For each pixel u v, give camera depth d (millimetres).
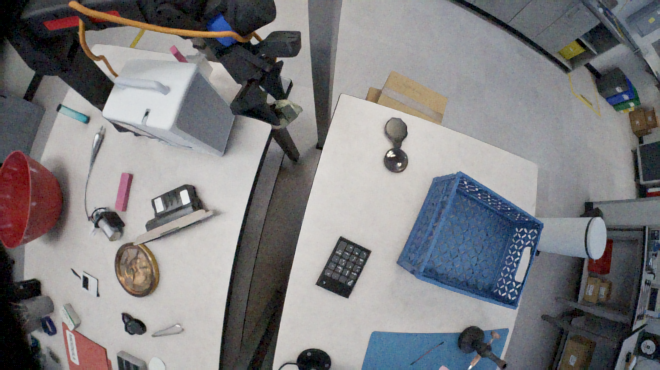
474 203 595
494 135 1690
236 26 213
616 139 2420
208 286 406
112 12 121
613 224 1504
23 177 209
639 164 2384
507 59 1949
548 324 1512
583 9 1369
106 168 374
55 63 112
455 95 1667
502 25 2055
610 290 1245
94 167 361
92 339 253
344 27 1556
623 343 730
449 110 1622
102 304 297
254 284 1099
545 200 1721
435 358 490
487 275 574
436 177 569
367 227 523
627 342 746
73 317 237
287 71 1385
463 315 534
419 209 562
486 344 455
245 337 1011
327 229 501
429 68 1659
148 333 327
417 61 1645
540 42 1983
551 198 1747
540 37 1920
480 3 1814
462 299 543
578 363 1104
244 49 253
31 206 181
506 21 1909
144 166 411
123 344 290
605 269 1414
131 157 403
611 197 2100
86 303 277
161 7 143
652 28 1312
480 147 645
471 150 635
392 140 577
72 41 133
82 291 280
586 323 1433
